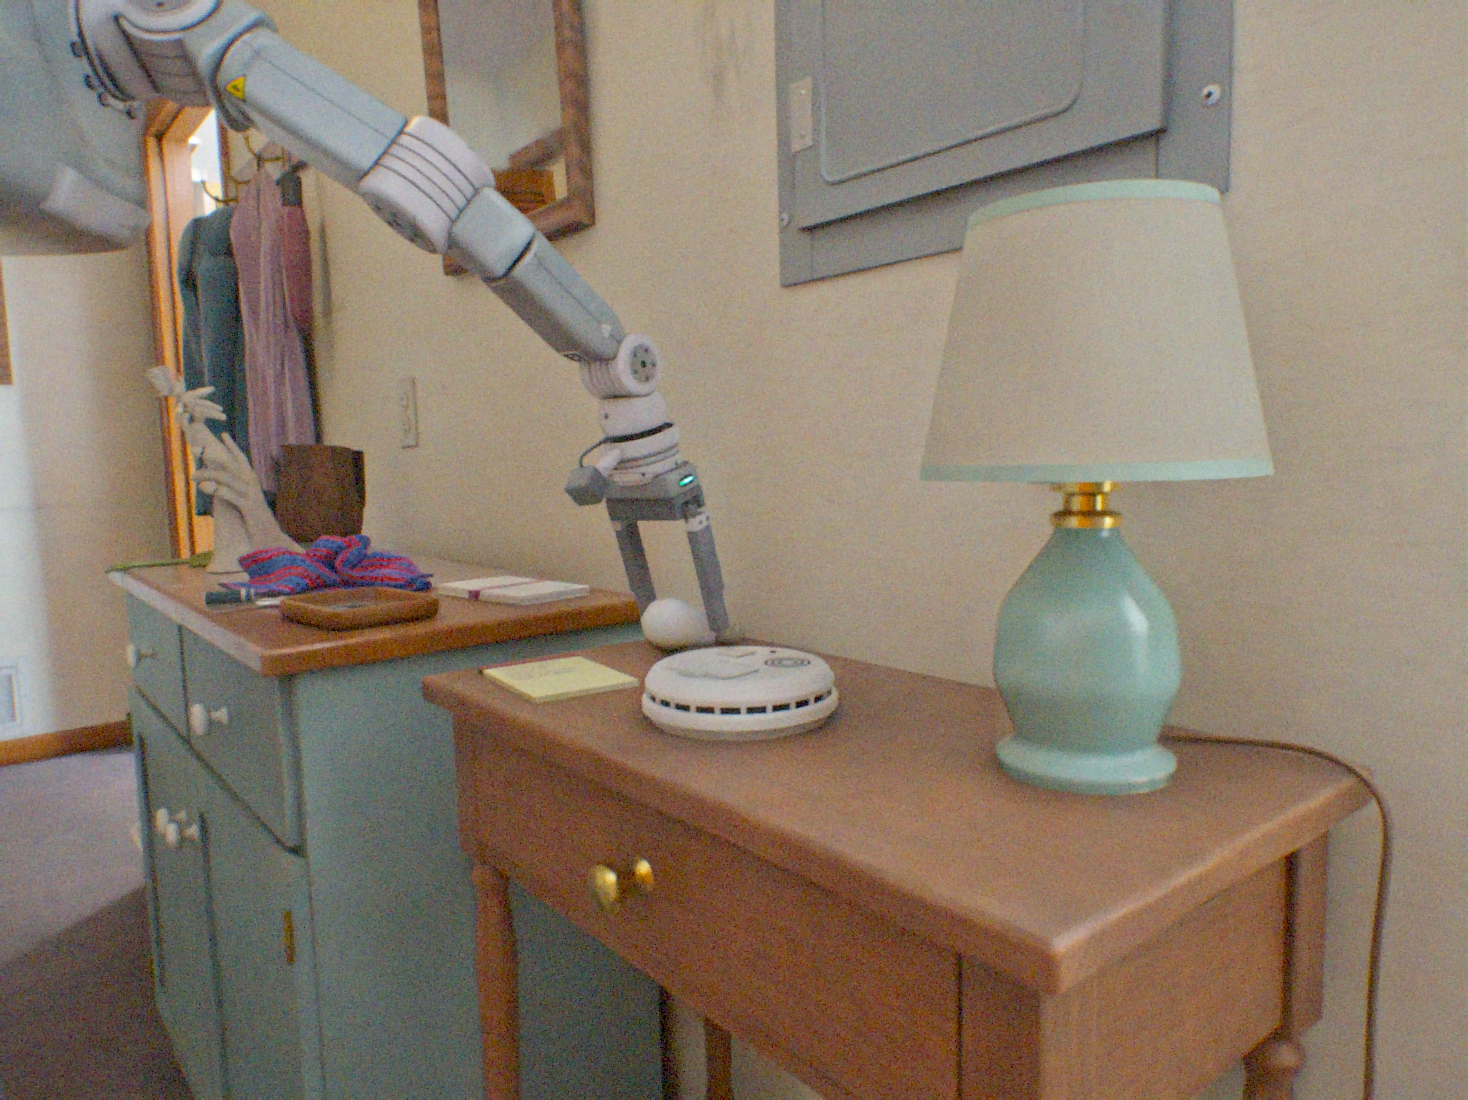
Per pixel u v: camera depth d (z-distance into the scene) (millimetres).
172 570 1454
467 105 1354
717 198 982
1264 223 587
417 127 681
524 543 1369
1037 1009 389
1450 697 534
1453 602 529
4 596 3265
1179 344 456
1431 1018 554
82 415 3367
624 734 640
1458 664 530
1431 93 518
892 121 780
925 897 406
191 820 1236
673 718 628
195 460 2408
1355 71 544
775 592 962
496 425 1406
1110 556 518
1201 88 604
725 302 985
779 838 476
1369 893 573
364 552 1222
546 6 1167
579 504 793
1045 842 450
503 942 832
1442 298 522
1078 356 461
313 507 1575
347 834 905
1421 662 543
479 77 1318
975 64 716
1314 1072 605
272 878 922
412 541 1695
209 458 1368
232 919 1126
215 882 1188
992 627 765
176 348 3314
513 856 755
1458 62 508
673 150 1031
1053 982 361
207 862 1202
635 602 1065
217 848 1161
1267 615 605
